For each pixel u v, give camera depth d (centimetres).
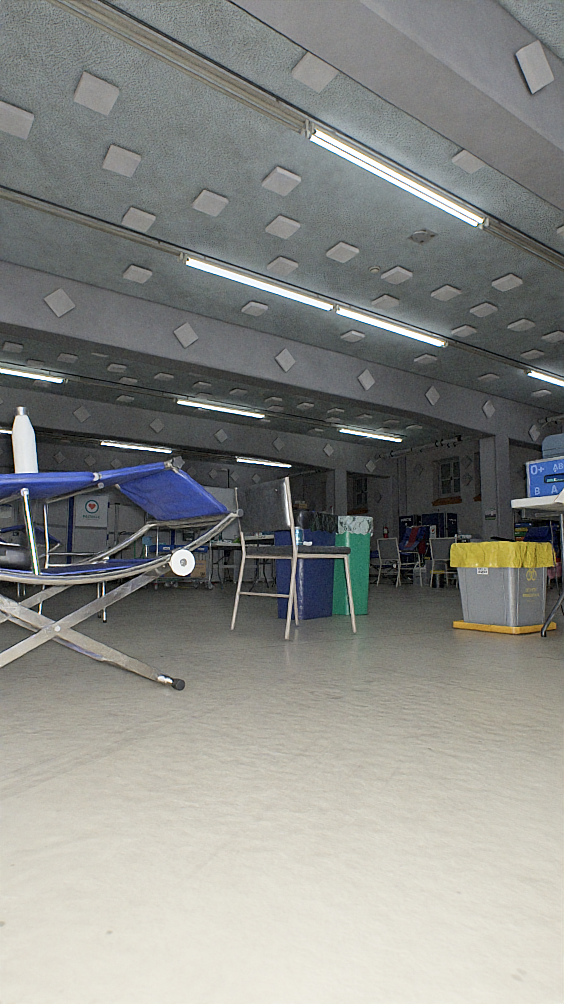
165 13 395.6
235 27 405.7
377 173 532.9
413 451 1679.9
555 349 1004.1
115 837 79.3
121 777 101.8
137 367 1103.4
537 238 665.0
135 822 84.0
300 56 428.6
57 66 438.0
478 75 366.4
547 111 412.1
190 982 51.8
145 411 1393.9
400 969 53.6
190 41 416.7
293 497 2304.2
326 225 641.1
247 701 159.1
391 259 711.7
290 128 478.7
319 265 726.5
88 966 53.8
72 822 83.9
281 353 941.3
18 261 719.7
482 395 1248.1
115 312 794.5
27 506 155.1
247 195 589.7
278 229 637.3
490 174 556.8
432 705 155.3
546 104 412.2
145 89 458.9
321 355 998.9
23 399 1238.9
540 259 681.2
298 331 931.2
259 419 1481.9
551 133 412.6
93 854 74.6
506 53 387.6
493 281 761.2
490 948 56.5
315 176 560.6
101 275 753.6
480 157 432.0
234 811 87.9
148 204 605.0
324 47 340.8
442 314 866.4
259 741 122.9
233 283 773.7
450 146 519.9
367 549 452.2
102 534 1109.2
